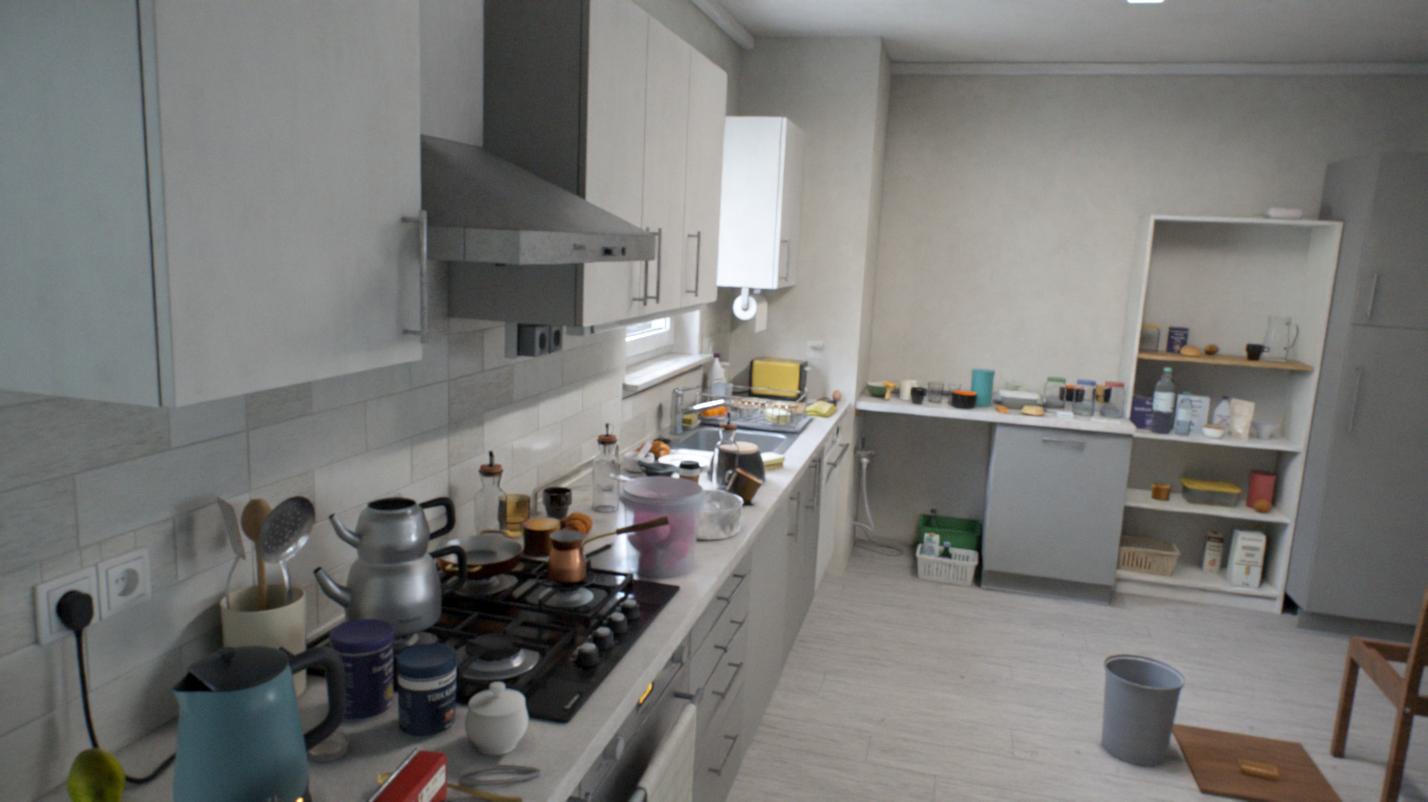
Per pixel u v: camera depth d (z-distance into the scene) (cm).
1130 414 452.4
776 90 430.6
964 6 357.7
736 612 242.5
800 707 327.7
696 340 401.9
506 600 184.1
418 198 131.8
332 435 167.2
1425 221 376.1
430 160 145.4
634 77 209.9
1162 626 416.0
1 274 96.8
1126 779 292.2
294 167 107.1
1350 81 426.1
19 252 95.7
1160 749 299.5
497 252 130.7
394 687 147.6
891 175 485.5
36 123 92.6
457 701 144.9
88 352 95.4
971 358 489.2
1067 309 473.1
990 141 470.3
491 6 188.3
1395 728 269.3
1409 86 420.5
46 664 116.8
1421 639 260.9
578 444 279.5
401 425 188.1
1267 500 443.4
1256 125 438.6
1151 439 469.7
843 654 371.8
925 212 483.9
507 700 131.9
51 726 118.3
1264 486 442.4
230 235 98.7
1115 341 469.4
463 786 123.3
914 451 504.6
